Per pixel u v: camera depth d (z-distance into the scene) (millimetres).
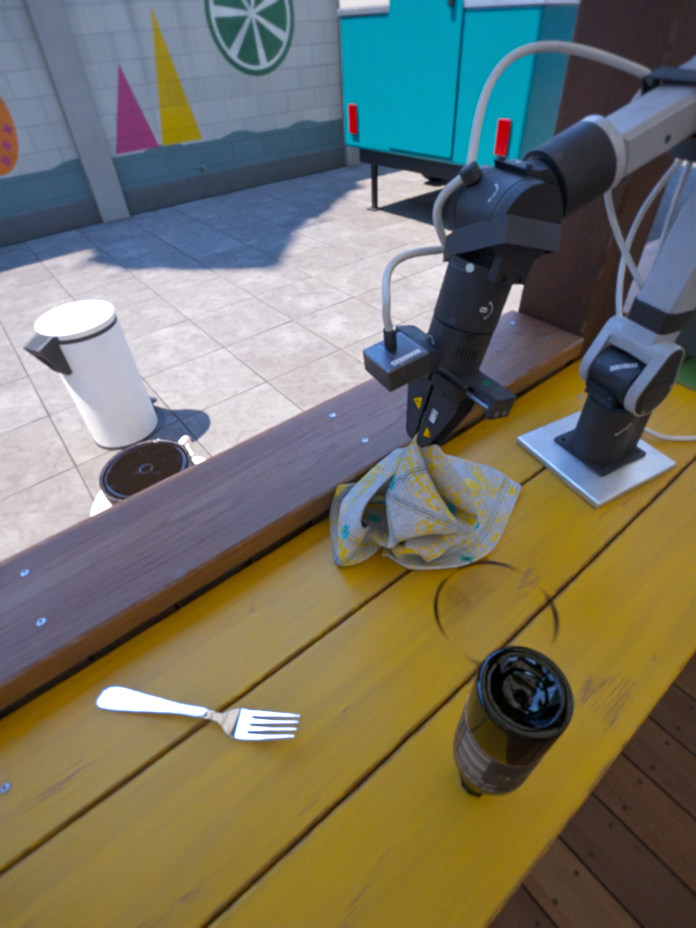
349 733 428
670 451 682
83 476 2084
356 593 534
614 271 781
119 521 559
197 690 461
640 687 446
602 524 590
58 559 521
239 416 2358
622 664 463
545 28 2866
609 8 589
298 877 355
